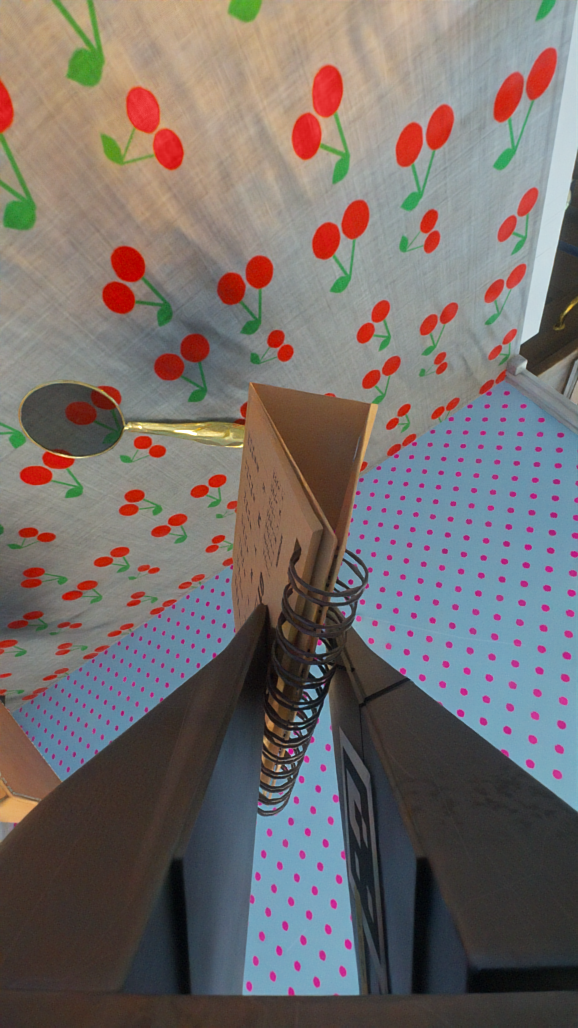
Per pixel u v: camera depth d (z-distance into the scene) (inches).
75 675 25.85
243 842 2.52
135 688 23.28
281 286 11.39
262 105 8.07
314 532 2.63
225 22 6.94
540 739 14.31
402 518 20.22
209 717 2.16
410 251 12.32
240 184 9.00
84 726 23.81
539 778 13.89
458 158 10.66
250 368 13.19
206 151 8.27
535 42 9.23
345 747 2.75
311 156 9.16
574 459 17.70
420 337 15.56
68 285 9.08
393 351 15.52
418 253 12.50
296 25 7.35
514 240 13.75
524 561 16.93
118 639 25.22
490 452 19.57
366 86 8.55
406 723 2.09
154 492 15.90
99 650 25.27
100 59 6.66
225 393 13.55
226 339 11.96
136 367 11.40
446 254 12.99
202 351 11.92
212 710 2.23
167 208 8.76
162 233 9.09
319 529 2.66
